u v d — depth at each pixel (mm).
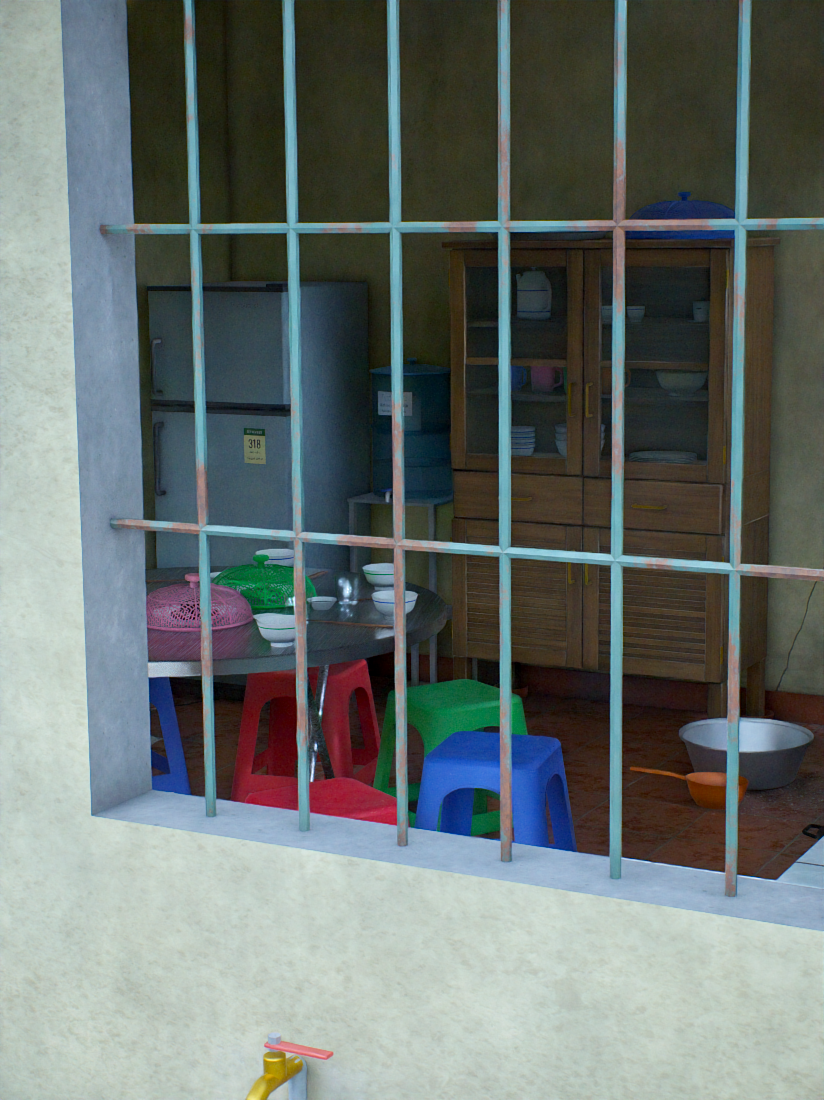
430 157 7110
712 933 1997
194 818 2327
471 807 4975
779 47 6478
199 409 2256
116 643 2363
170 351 7008
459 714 5154
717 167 6630
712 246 6169
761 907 2010
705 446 6756
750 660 6621
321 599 4940
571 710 6972
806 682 6747
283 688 5547
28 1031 2436
